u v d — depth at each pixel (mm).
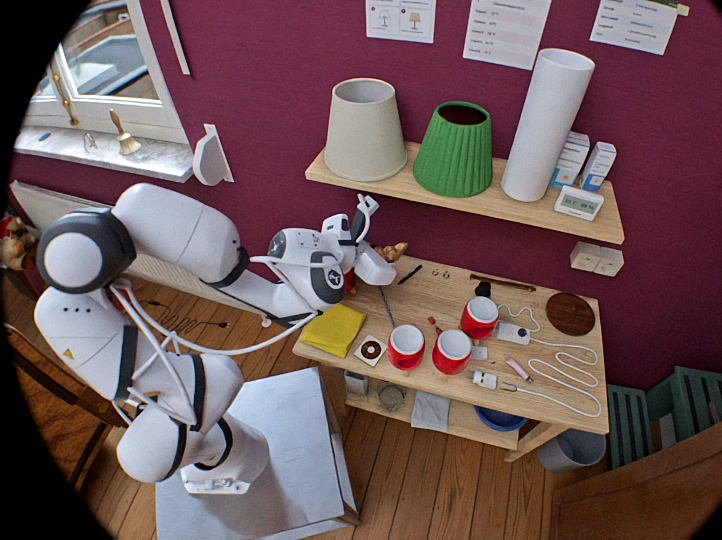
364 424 1562
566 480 1423
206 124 1037
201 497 757
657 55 612
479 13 653
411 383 943
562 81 563
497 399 922
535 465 1466
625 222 912
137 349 496
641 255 975
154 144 1192
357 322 1039
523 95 751
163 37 847
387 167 786
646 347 1276
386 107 712
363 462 1456
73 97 1169
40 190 1578
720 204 789
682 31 564
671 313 1109
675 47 590
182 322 1853
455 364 862
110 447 1394
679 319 1119
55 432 988
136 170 1105
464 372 969
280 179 1134
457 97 794
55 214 1620
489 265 1175
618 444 1296
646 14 566
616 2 569
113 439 1420
